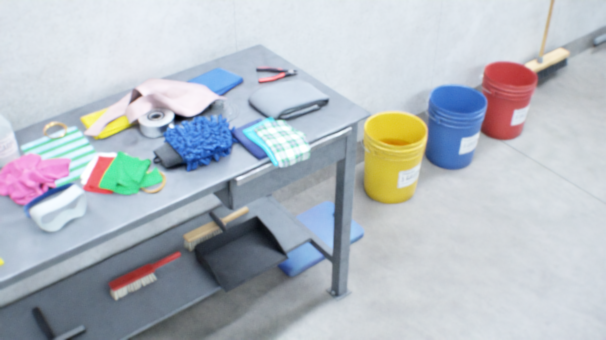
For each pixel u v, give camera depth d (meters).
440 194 3.168
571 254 2.823
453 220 3.013
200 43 2.356
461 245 2.877
